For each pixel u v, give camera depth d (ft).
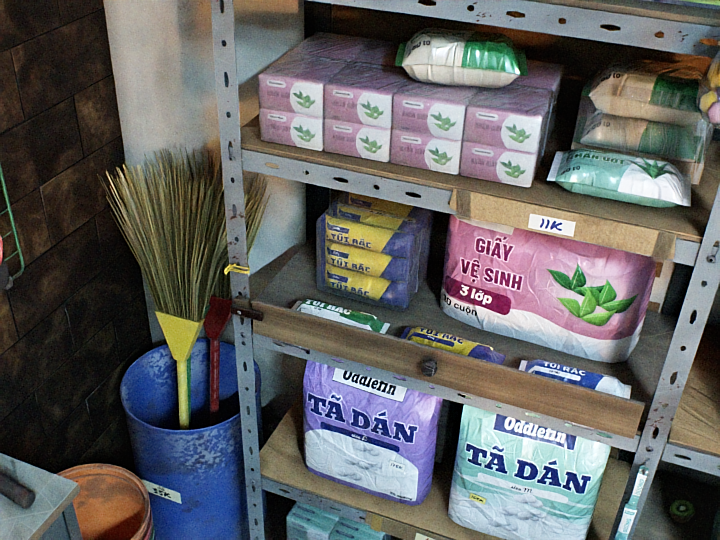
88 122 5.925
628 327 4.709
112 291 6.726
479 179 4.126
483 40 4.015
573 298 4.702
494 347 4.978
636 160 3.981
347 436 5.522
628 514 4.626
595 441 4.542
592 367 4.836
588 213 3.858
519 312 4.913
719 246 3.666
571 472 4.947
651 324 5.198
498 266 4.794
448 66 4.037
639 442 4.426
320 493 5.761
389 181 4.182
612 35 3.380
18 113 5.247
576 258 4.557
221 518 6.805
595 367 4.836
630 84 4.032
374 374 4.933
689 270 5.080
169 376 7.189
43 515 4.339
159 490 6.583
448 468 5.976
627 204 3.939
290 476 5.887
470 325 5.158
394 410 5.285
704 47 3.262
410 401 5.272
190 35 5.629
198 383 7.345
